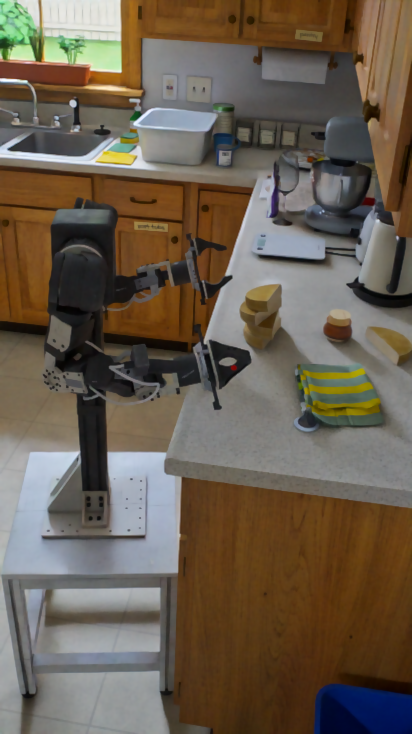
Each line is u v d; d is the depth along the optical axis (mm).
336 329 1654
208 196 2922
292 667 1516
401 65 1015
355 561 1329
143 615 2075
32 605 1918
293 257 2082
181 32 2862
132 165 2896
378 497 1241
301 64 2985
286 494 1271
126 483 1853
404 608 1373
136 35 3187
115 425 2879
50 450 2720
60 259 1254
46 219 3069
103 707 1817
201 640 1516
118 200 2973
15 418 2887
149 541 1692
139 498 1807
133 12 3139
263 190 2660
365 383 1448
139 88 3300
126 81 3340
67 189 2983
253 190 2883
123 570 1610
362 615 1401
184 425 1356
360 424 1383
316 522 1294
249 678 1558
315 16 2759
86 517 1723
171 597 1654
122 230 3041
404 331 1739
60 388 1394
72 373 1354
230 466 1259
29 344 3411
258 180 2791
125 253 3099
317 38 2795
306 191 2554
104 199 3002
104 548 1665
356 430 1371
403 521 1262
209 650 1529
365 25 2003
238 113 3307
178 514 2450
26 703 1815
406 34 996
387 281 1829
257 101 3266
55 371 1380
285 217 2427
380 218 1800
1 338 3449
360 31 2213
